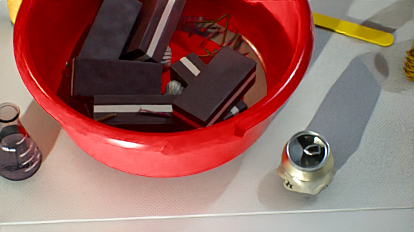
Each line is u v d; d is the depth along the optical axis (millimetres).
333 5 1697
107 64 1527
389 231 1461
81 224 1471
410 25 1672
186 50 1645
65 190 1500
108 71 1528
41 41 1548
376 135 1550
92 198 1492
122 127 1511
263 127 1509
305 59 1458
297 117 1570
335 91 1597
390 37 1652
